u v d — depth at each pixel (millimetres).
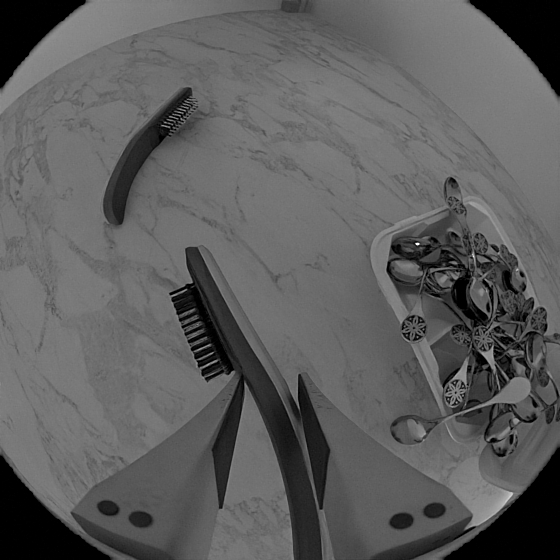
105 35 362
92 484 154
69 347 197
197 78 350
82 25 282
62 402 177
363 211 297
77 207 245
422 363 197
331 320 246
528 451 141
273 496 181
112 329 211
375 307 257
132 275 231
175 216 259
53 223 234
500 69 290
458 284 228
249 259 255
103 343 205
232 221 266
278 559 153
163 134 273
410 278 249
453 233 305
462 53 341
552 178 321
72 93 314
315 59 424
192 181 277
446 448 213
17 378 171
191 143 297
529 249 344
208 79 352
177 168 280
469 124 440
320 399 97
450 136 405
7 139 265
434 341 219
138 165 265
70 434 168
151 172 274
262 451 196
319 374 227
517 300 240
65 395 180
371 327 249
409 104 417
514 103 315
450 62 381
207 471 53
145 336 215
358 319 250
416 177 337
